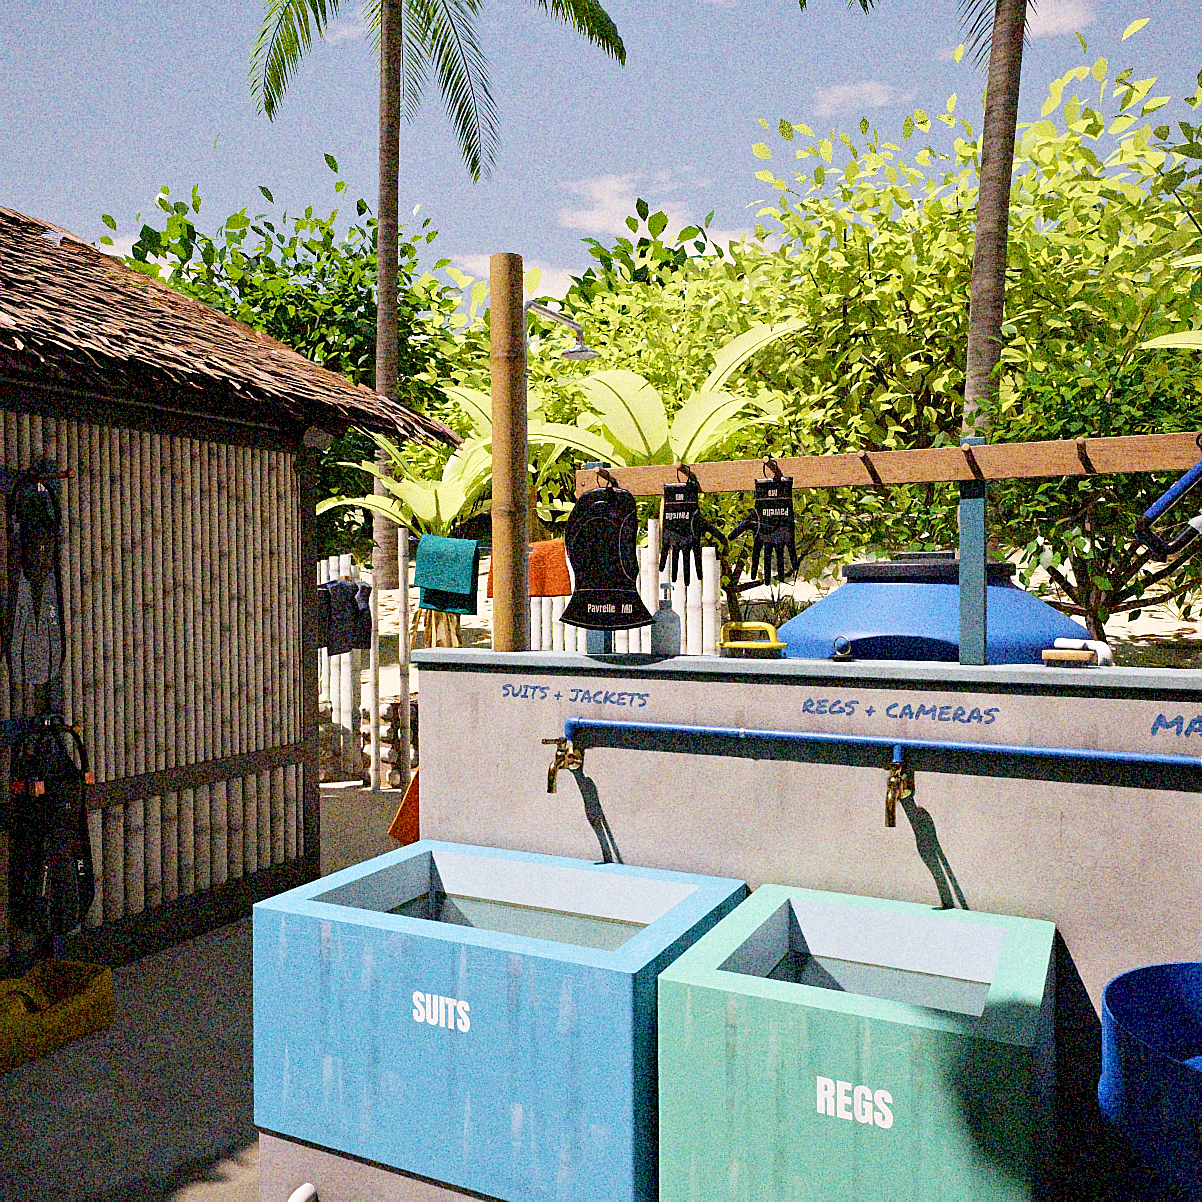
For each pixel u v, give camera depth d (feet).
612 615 8.076
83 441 11.809
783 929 7.275
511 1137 6.384
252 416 14.136
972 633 7.147
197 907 13.273
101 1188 7.833
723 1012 5.748
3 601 10.981
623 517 8.021
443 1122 6.608
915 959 7.012
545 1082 6.268
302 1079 7.125
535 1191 6.316
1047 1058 6.023
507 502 8.720
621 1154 6.050
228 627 13.718
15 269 14.047
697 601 19.893
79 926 11.830
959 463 7.104
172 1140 8.473
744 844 7.813
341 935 6.947
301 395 12.625
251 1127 8.649
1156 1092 5.165
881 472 7.337
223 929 13.530
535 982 6.283
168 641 12.867
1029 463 6.909
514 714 8.690
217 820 13.597
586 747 8.393
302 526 14.916
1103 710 6.712
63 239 19.240
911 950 7.022
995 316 30.434
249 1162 8.136
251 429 14.031
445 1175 6.610
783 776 7.666
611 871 8.066
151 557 12.640
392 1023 6.773
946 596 8.237
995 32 29.630
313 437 14.800
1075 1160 6.857
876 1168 5.395
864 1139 5.419
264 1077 7.279
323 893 7.591
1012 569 8.614
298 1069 7.139
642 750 8.171
